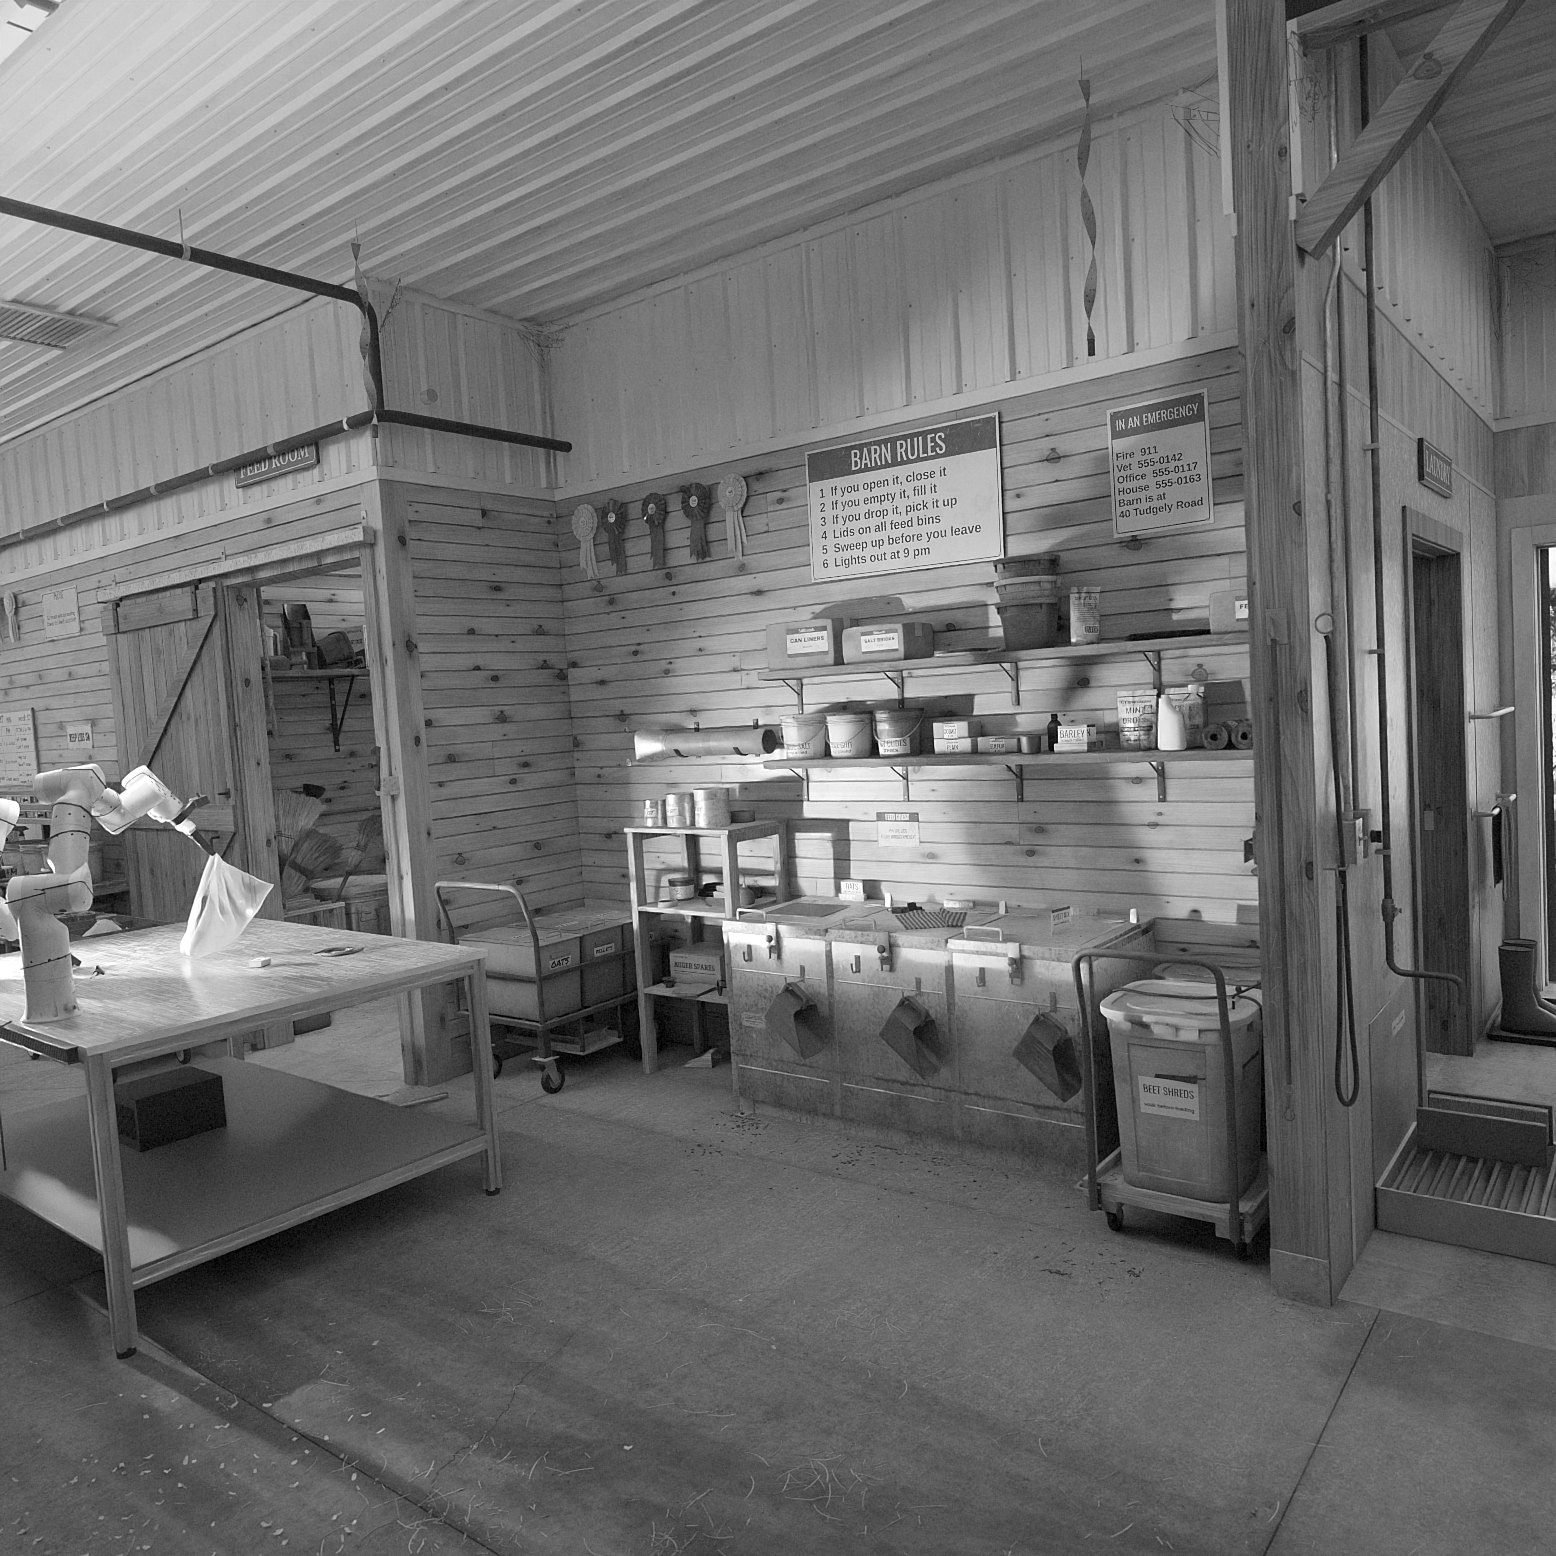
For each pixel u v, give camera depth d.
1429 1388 2.726
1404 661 3.956
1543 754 5.902
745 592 5.385
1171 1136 3.442
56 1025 3.404
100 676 7.145
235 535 6.058
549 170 4.334
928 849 4.915
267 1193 3.700
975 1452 2.598
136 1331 3.237
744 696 5.443
